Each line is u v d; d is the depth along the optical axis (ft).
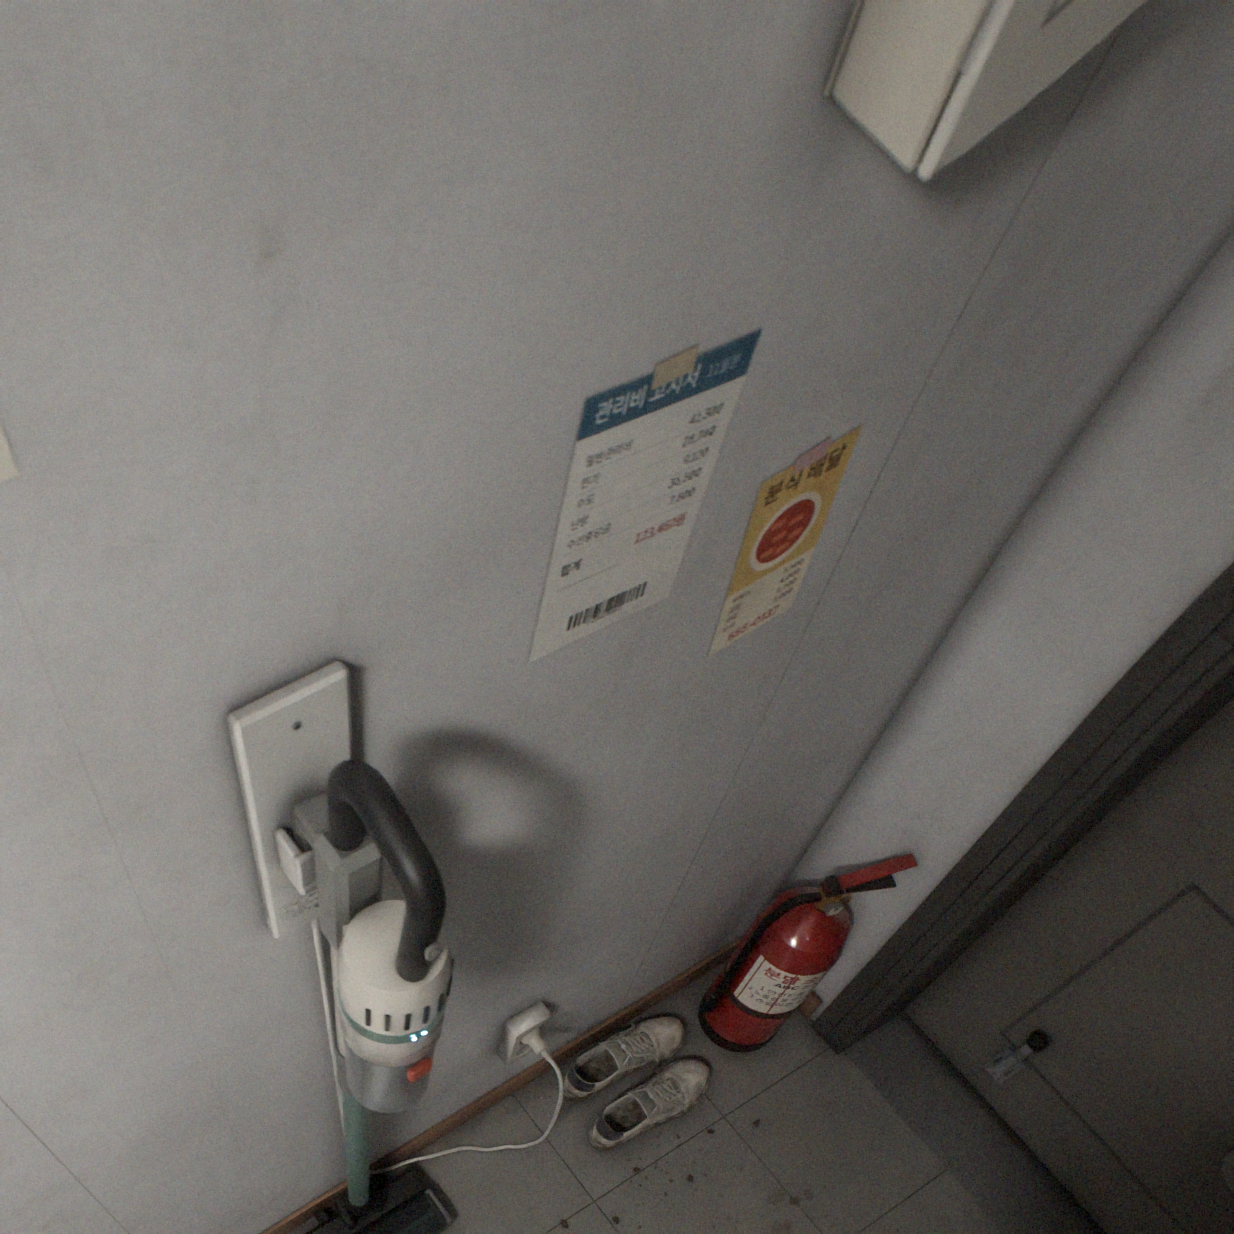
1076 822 4.202
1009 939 5.388
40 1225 3.847
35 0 1.212
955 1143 6.101
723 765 4.002
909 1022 6.384
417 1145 5.885
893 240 2.227
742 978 5.696
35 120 1.258
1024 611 3.887
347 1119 4.142
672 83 1.681
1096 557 3.582
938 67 1.738
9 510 1.581
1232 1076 4.694
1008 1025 5.706
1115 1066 5.224
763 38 1.738
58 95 1.257
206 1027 3.312
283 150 1.411
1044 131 2.300
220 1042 3.455
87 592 1.781
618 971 5.450
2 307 1.359
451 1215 5.883
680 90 1.697
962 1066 6.188
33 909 2.375
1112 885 4.710
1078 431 3.428
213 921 2.835
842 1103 6.189
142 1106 3.516
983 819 4.549
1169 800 4.283
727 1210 5.932
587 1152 6.041
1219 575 3.339
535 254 1.739
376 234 1.559
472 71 1.489
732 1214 5.924
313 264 1.540
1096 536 3.552
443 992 2.590
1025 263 2.573
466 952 4.042
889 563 3.407
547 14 1.509
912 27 1.754
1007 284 2.588
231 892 2.771
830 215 2.068
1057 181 2.436
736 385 2.277
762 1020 5.895
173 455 1.662
